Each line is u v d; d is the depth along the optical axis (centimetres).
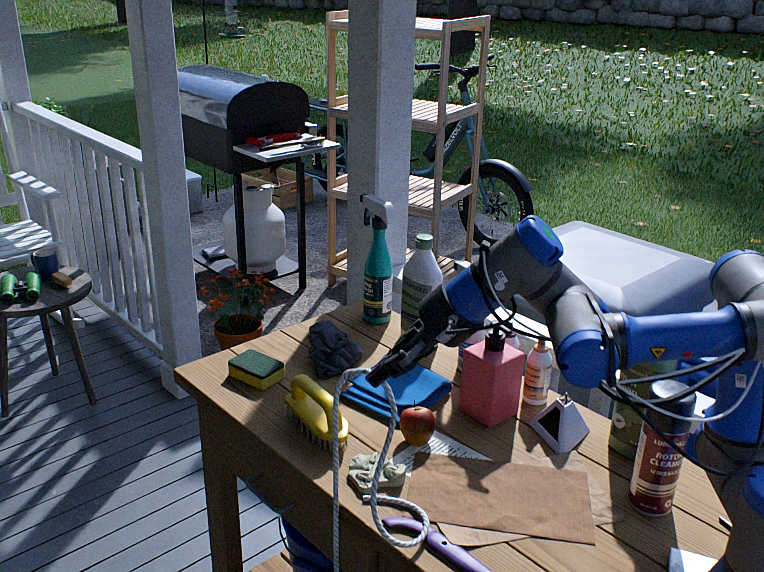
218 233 454.1
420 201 351.8
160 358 316.8
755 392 89.8
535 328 154.9
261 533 224.2
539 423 129.8
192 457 256.4
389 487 115.8
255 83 327.0
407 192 178.1
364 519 109.2
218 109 325.0
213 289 380.9
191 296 277.9
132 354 318.9
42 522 226.5
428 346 92.3
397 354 92.3
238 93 321.2
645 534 107.9
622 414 122.2
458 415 134.1
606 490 116.5
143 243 436.1
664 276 186.1
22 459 253.1
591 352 76.9
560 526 108.5
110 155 281.5
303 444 125.2
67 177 329.1
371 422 131.5
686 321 78.9
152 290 291.6
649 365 115.9
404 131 170.9
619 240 207.1
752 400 90.3
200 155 350.6
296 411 128.0
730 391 91.3
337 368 146.1
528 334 87.1
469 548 104.5
